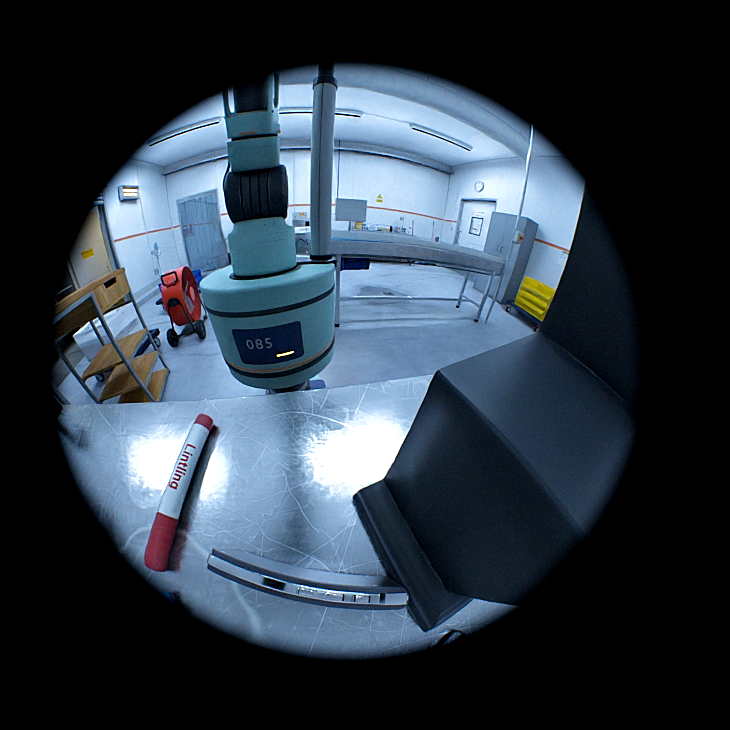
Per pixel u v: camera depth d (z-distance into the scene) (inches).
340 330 77.37
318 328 17.35
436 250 65.42
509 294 121.37
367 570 3.18
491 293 132.83
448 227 185.86
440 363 63.82
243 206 10.76
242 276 13.93
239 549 3.12
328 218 15.56
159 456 4.70
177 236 140.68
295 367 17.74
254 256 12.86
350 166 140.67
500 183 101.12
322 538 3.81
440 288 135.17
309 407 7.15
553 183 59.00
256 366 16.42
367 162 139.58
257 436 6.02
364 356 64.96
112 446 4.28
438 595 2.13
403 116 70.48
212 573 2.54
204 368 56.54
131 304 48.09
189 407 6.56
